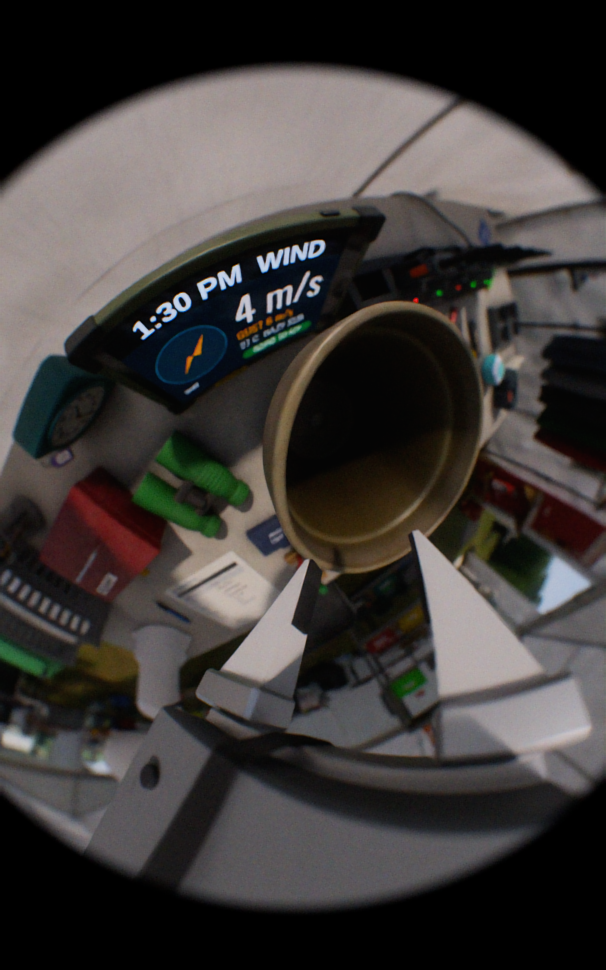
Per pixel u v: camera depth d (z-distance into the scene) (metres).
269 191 0.150
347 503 0.282
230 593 0.456
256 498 0.363
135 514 0.257
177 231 0.159
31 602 0.201
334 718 3.029
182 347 0.139
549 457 1.064
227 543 0.386
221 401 0.272
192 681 2.297
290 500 0.186
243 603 0.489
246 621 0.535
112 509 0.219
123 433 0.238
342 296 0.184
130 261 0.160
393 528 0.247
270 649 0.055
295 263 0.109
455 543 2.810
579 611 0.984
